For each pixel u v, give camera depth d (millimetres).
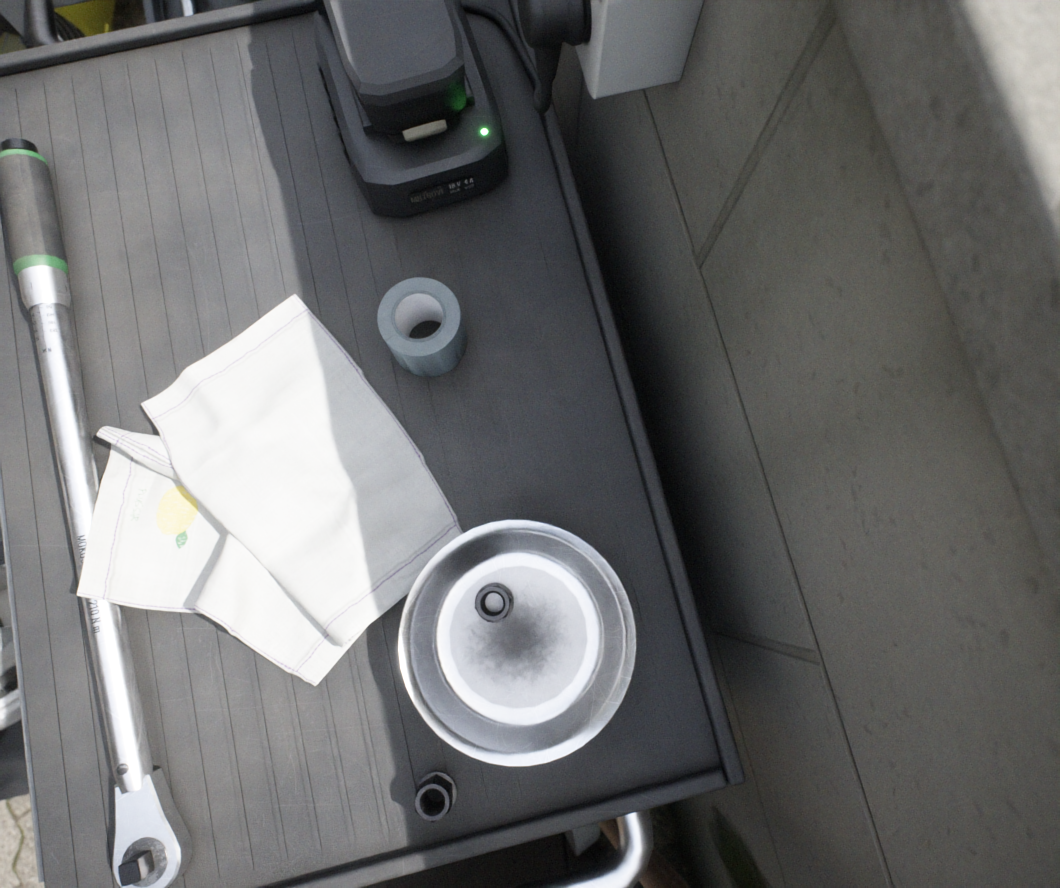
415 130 469
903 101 205
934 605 274
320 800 456
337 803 456
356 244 530
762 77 308
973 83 178
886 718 339
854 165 257
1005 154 173
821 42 259
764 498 431
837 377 307
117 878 427
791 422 365
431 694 444
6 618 988
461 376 511
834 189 274
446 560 455
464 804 456
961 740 278
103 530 466
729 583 554
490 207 536
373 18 438
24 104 551
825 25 254
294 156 543
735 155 355
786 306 339
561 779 459
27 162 510
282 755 461
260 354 510
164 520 485
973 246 191
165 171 541
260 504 470
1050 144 168
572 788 458
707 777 449
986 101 175
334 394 503
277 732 464
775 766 550
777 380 370
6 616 989
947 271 204
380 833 452
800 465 367
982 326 195
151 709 466
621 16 342
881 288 259
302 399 498
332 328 517
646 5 339
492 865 1125
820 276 300
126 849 429
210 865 449
